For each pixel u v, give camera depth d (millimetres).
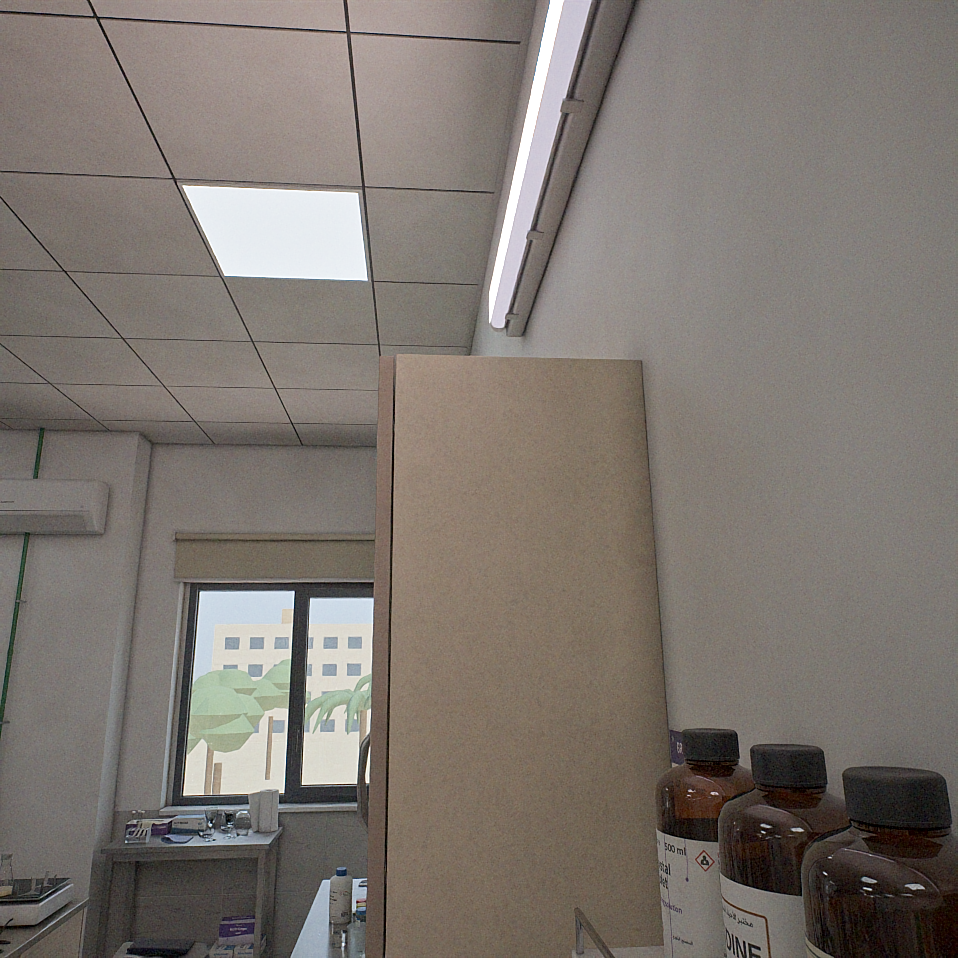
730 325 647
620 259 996
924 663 398
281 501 5017
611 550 835
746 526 612
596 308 1124
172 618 4769
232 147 2201
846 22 477
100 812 4263
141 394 4149
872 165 448
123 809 4468
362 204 2464
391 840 742
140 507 4839
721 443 663
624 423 875
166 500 4956
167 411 4423
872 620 443
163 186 2375
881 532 436
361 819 1013
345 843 4520
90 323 3301
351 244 2699
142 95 2000
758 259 595
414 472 840
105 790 4330
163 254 2761
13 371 3816
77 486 4456
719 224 673
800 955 354
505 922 732
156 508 4937
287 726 4801
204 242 2696
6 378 3905
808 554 516
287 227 2592
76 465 4707
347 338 3476
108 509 4654
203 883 4403
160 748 4570
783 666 548
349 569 4922
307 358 3692
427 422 856
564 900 741
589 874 749
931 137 397
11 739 4279
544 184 1298
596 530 840
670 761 784
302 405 4346
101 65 1900
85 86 1967
